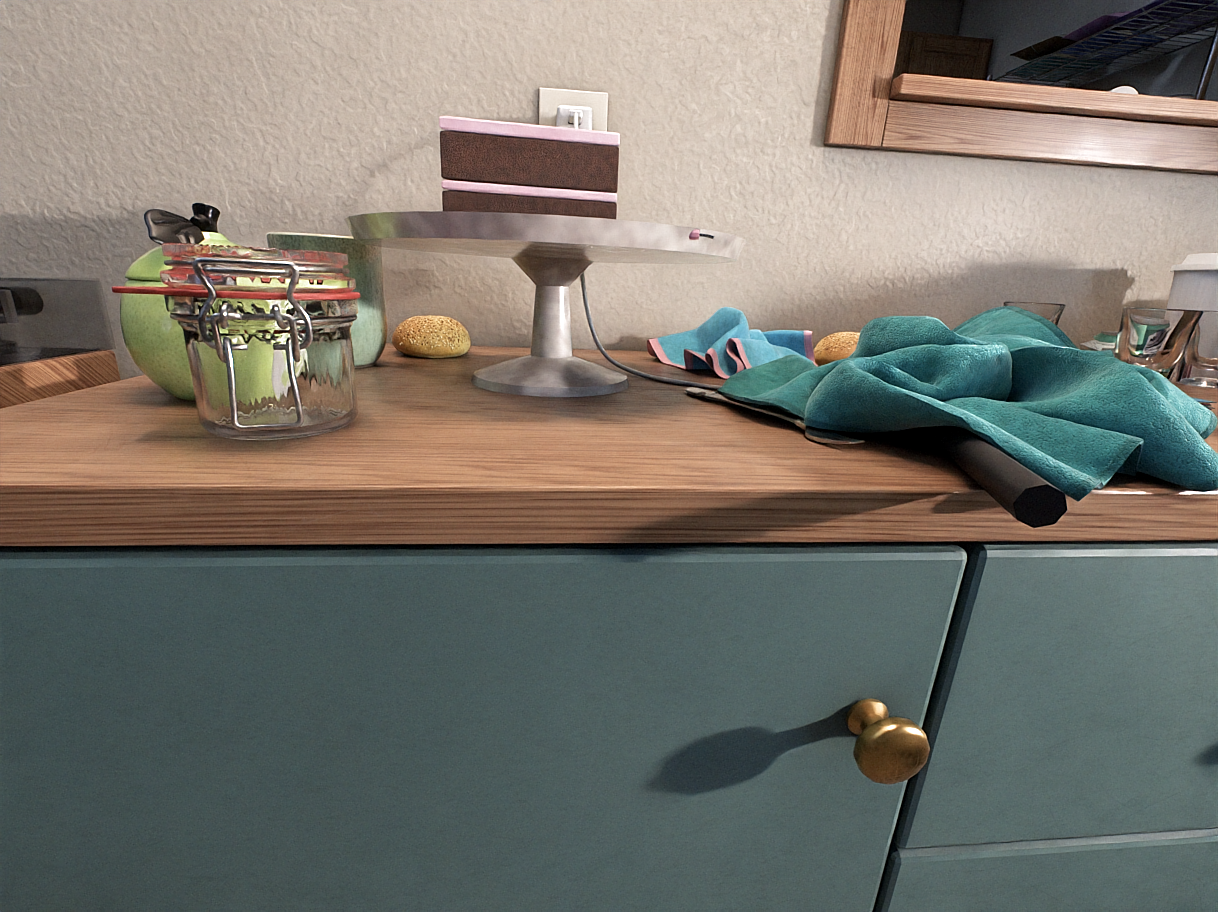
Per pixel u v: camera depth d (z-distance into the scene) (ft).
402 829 0.829
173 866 0.808
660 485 0.707
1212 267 1.887
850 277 2.120
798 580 0.762
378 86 1.785
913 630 0.807
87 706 0.715
